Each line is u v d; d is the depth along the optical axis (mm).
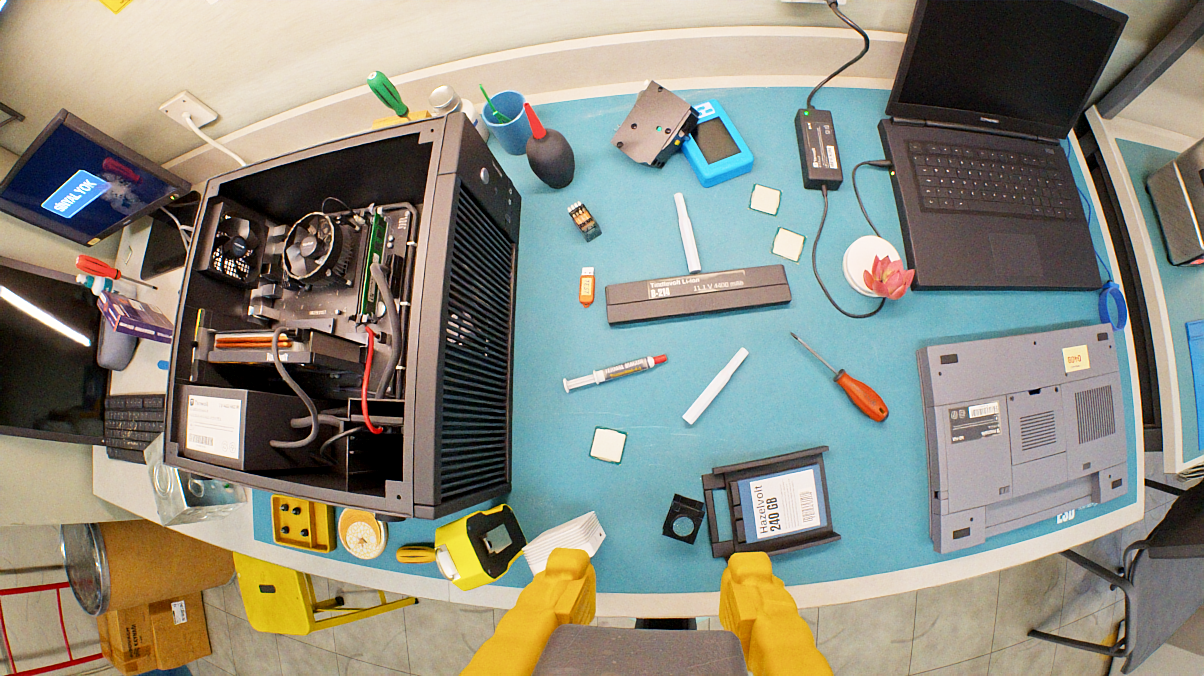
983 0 341
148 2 331
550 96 621
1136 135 458
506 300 532
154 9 345
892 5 444
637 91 602
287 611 900
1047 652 926
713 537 461
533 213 580
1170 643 575
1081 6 294
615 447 500
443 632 1274
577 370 529
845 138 542
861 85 558
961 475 409
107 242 735
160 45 403
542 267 562
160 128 566
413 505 335
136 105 493
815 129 520
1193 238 344
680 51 544
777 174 545
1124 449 365
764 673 101
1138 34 327
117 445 611
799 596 439
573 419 518
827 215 525
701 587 457
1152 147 446
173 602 1248
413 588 501
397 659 1269
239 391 404
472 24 508
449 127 406
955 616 1047
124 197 532
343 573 517
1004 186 471
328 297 573
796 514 448
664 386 511
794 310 507
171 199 580
